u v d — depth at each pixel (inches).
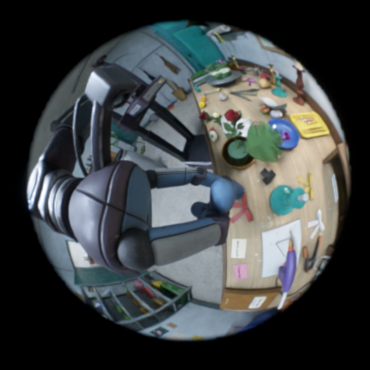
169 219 61.79
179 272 46.71
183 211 56.84
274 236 7.56
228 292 7.07
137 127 25.16
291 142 7.87
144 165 53.38
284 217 7.60
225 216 2.35
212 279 34.50
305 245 3.92
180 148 71.00
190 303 27.66
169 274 50.28
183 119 79.01
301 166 7.02
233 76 13.38
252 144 8.01
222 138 15.28
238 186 3.98
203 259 41.76
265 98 9.91
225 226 2.00
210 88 20.52
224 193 2.37
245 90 13.48
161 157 82.84
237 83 15.26
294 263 2.60
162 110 32.15
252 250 8.82
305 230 4.86
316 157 5.05
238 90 14.84
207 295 30.60
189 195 57.00
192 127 69.23
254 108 12.30
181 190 61.32
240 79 14.84
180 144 72.15
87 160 64.95
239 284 7.45
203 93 21.59
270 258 6.70
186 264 46.09
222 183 2.50
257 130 6.75
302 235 4.95
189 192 57.48
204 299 29.77
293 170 7.84
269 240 7.79
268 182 9.60
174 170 3.47
